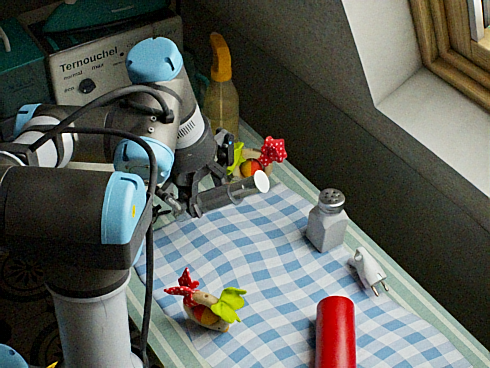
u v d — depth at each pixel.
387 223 1.210
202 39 1.568
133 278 0.963
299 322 0.912
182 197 0.908
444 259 1.100
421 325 0.907
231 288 0.848
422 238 1.134
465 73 0.969
